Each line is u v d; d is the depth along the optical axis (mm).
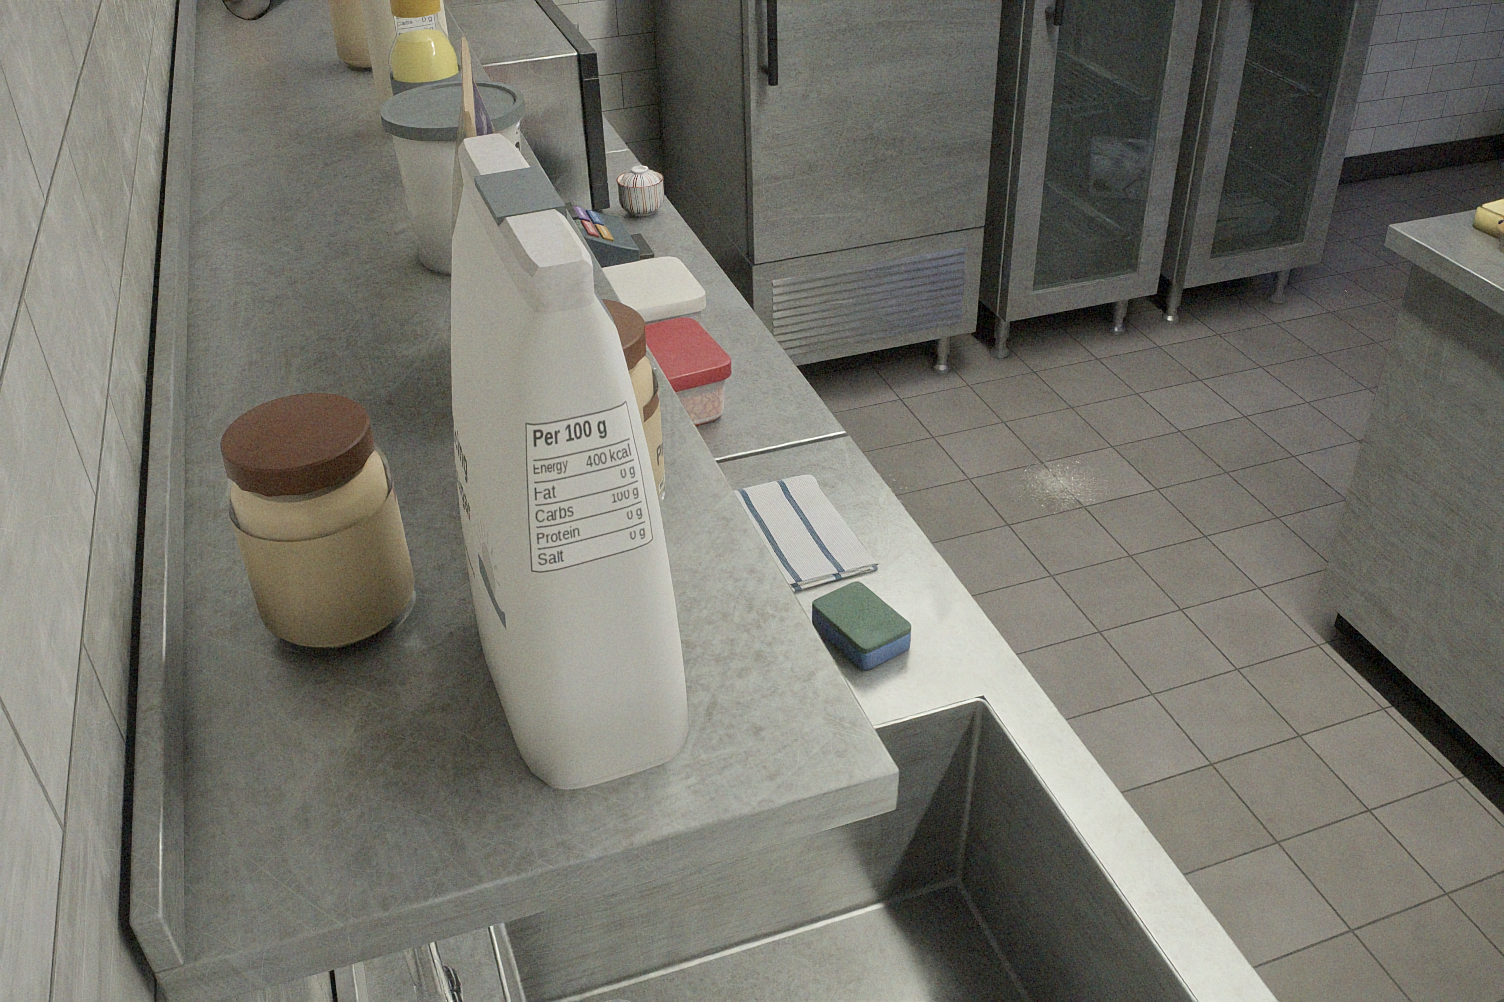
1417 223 2234
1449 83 4601
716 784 542
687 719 560
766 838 542
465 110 653
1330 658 2667
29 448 482
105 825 473
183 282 907
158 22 1254
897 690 1331
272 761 556
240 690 592
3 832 364
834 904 1409
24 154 570
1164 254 3730
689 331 1770
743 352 1901
